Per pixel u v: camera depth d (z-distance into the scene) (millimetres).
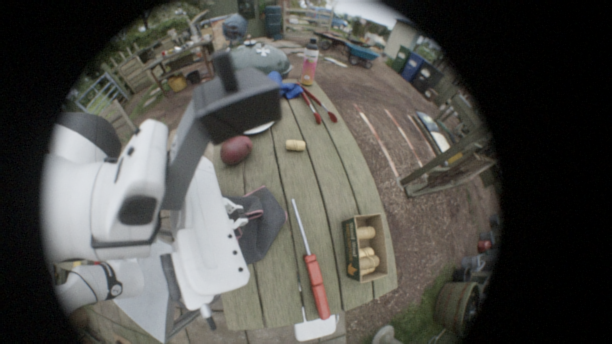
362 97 1638
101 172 52
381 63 2560
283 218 288
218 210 168
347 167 338
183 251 107
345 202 312
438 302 698
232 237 162
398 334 726
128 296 268
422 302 798
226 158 296
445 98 1550
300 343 819
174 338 811
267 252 287
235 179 337
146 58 1899
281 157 350
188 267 102
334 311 244
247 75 53
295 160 347
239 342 832
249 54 519
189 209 121
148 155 53
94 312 758
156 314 295
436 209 1070
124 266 279
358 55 1832
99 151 79
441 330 590
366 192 317
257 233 293
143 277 328
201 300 103
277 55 556
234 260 145
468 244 870
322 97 433
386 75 2144
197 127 56
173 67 1504
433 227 1010
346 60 2241
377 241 250
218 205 172
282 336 847
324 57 2219
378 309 855
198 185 162
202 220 144
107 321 758
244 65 551
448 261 877
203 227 140
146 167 50
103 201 51
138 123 1699
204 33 1145
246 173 340
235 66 557
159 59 1146
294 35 3279
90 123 58
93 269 173
